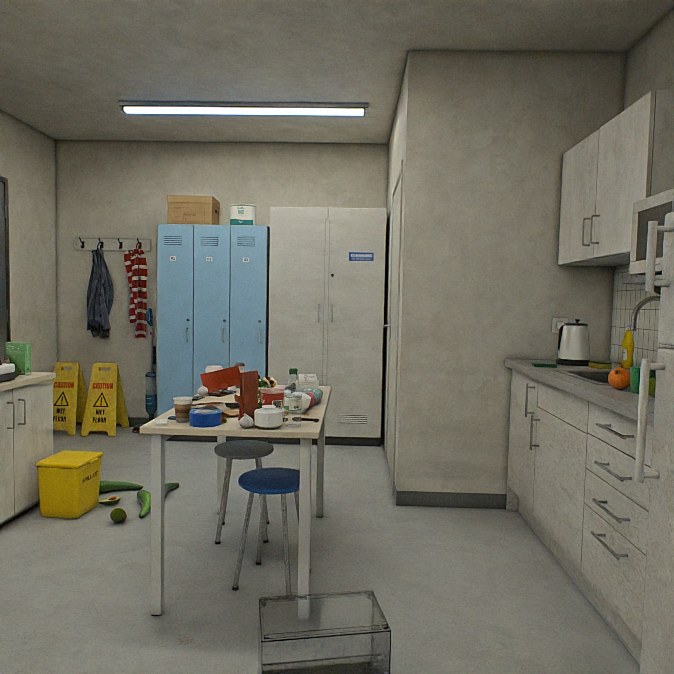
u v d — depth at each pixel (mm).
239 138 4823
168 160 4962
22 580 2304
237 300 4512
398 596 2238
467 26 2812
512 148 3105
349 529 2893
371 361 4505
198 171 4959
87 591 2228
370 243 4449
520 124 3096
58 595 2194
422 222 3146
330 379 4525
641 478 1512
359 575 2405
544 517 2587
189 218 4590
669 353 1477
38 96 3913
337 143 4903
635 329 2386
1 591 2215
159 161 4966
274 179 4941
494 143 3107
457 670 1791
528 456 2839
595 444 2065
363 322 4488
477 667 1808
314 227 4456
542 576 2429
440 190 3132
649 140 2178
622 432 1862
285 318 4508
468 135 3109
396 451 3325
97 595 2200
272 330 4517
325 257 4462
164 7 2688
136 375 5089
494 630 2017
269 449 2759
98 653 1840
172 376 4568
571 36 2893
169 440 4642
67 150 4988
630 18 2703
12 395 2806
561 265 3134
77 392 4994
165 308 4536
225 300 4515
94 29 2922
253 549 2636
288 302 4499
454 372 3191
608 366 2760
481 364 3183
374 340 4494
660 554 1499
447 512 3158
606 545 1873
